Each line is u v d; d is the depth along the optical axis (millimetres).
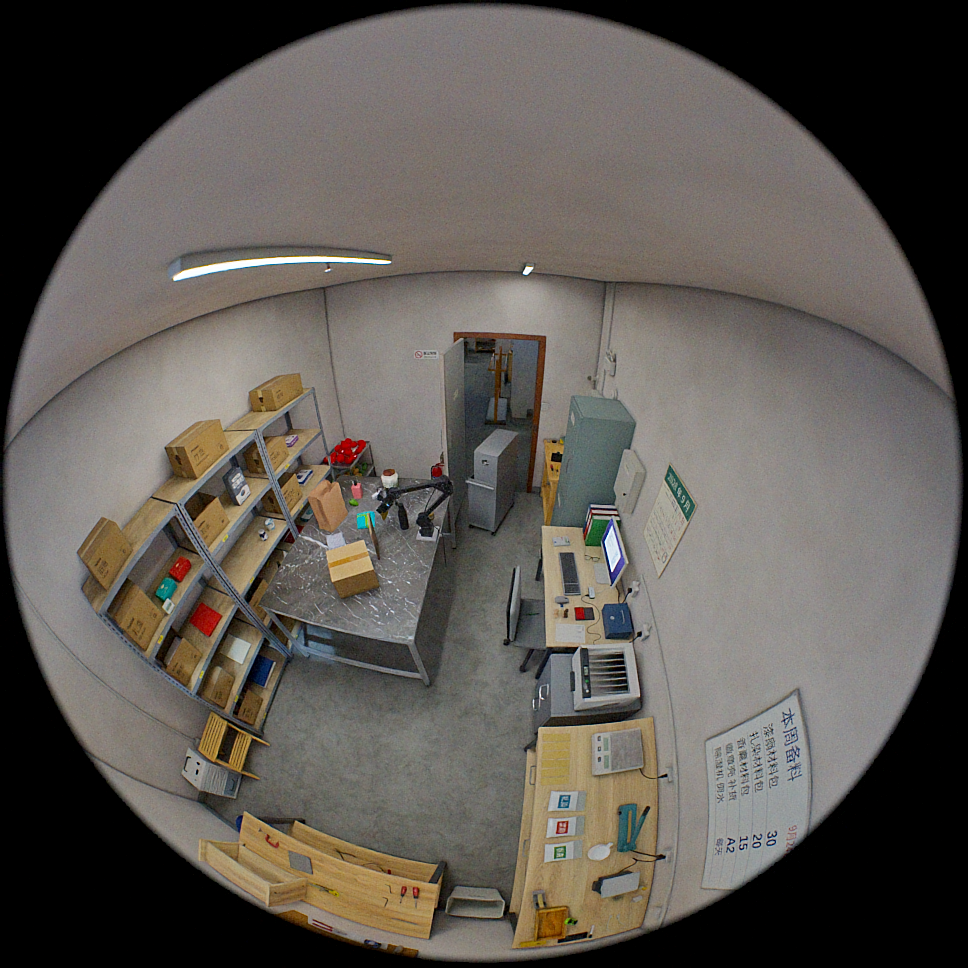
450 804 1396
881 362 221
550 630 2004
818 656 401
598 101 81
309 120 84
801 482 645
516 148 196
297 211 311
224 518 1703
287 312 2520
